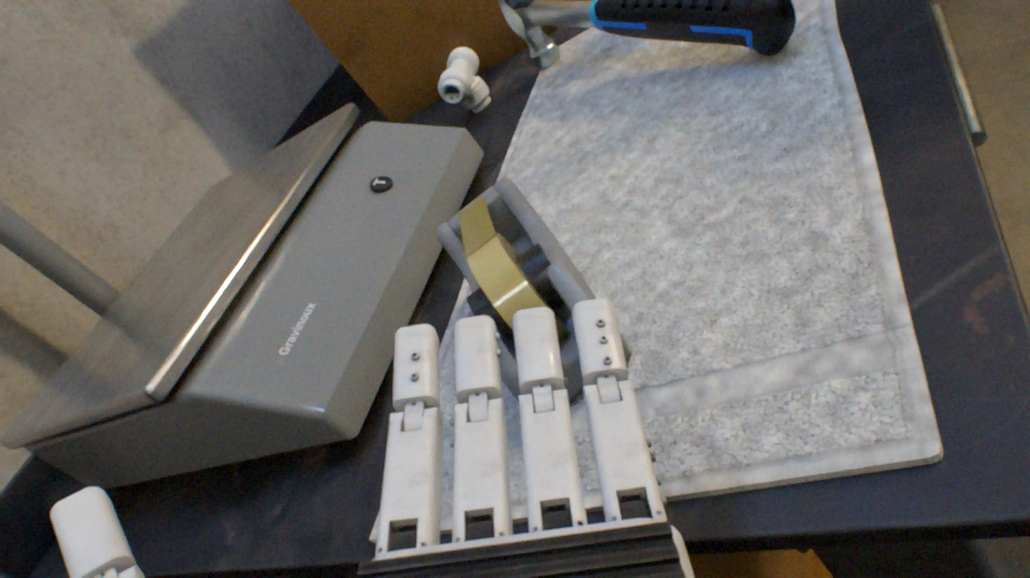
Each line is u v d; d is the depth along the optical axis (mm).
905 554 314
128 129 809
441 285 525
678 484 281
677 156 446
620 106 542
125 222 779
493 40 794
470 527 184
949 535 222
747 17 440
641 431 199
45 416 510
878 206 319
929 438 235
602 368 217
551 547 160
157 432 482
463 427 208
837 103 387
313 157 574
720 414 292
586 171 503
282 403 420
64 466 575
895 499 233
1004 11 1749
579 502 184
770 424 275
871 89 385
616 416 203
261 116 968
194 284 516
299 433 433
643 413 317
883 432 246
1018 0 1746
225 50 948
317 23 817
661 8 499
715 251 363
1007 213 1352
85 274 643
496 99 736
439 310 501
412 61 830
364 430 452
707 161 423
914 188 319
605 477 188
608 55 626
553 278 344
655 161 457
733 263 349
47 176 726
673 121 478
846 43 429
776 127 405
